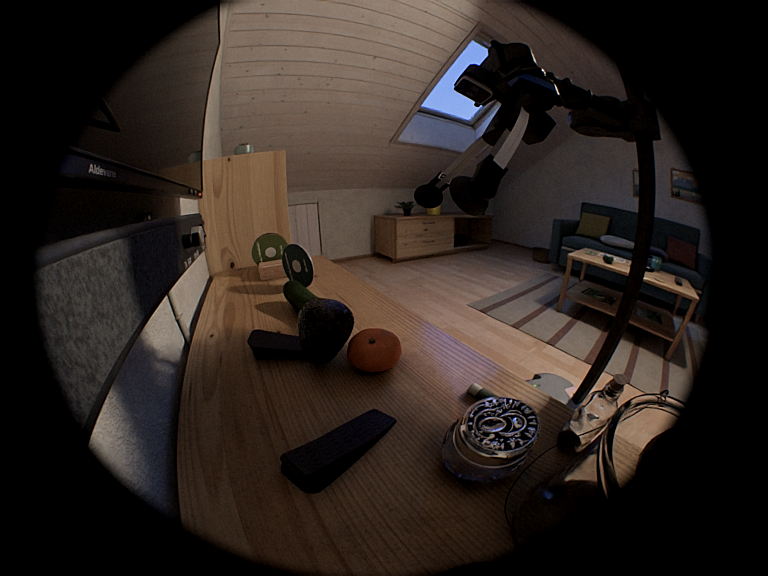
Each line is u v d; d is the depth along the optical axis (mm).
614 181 1710
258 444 175
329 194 2435
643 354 697
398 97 1363
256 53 695
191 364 285
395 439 193
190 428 171
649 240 287
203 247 388
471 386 242
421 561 58
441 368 298
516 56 164
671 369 491
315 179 2156
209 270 787
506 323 1293
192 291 531
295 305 450
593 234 1909
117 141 87
